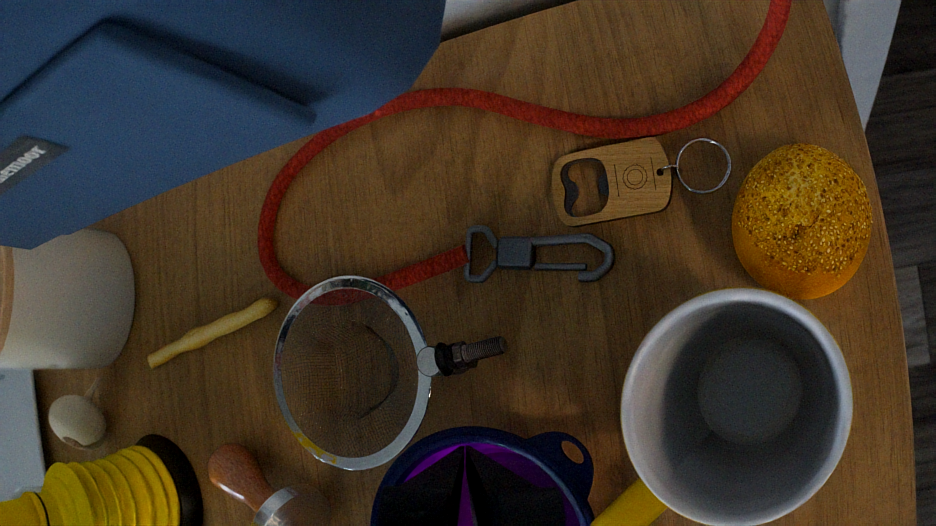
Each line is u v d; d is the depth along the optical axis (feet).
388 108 1.399
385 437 1.387
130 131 0.557
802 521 1.038
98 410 1.723
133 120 0.536
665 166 1.149
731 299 0.801
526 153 1.299
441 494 0.660
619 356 1.200
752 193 1.028
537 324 1.268
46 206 0.695
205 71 0.498
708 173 1.152
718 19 1.154
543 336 1.261
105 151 0.586
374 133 1.447
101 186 0.672
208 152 0.641
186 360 1.649
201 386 1.620
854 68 1.702
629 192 1.188
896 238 3.206
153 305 1.719
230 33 0.483
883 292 1.009
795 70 1.090
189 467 1.612
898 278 3.191
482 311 1.315
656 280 1.181
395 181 1.416
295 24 0.509
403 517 0.643
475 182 1.339
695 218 1.158
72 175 0.624
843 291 1.040
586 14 1.264
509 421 1.278
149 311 1.725
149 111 0.527
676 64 1.185
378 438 1.393
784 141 1.096
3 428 2.008
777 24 0.992
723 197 1.139
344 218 1.464
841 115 1.053
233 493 1.416
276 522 1.293
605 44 1.245
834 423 0.779
